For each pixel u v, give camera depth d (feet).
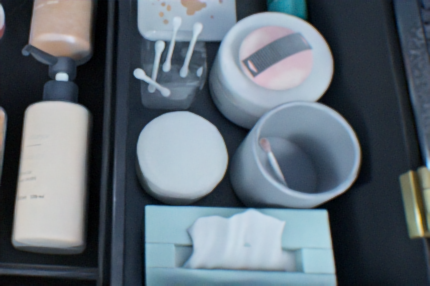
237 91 1.134
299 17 1.249
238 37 1.178
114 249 0.866
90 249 1.029
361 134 1.059
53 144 0.977
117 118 0.949
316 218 1.026
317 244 1.009
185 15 1.365
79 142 0.997
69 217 0.938
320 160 1.163
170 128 1.140
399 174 0.913
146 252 1.022
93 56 1.182
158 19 1.366
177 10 1.372
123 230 0.876
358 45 1.085
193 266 1.029
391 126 0.945
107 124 0.954
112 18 1.036
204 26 1.350
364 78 1.054
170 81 1.314
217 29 1.345
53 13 1.082
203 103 1.288
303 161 1.204
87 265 1.018
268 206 1.100
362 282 1.035
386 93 0.966
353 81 1.102
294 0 1.256
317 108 1.042
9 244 1.042
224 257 1.012
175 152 1.120
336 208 1.166
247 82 1.137
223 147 1.120
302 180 1.189
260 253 1.015
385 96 0.969
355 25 1.101
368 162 1.026
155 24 1.361
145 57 1.343
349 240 1.097
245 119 1.205
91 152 1.101
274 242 0.987
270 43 1.105
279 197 1.022
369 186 1.019
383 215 0.963
